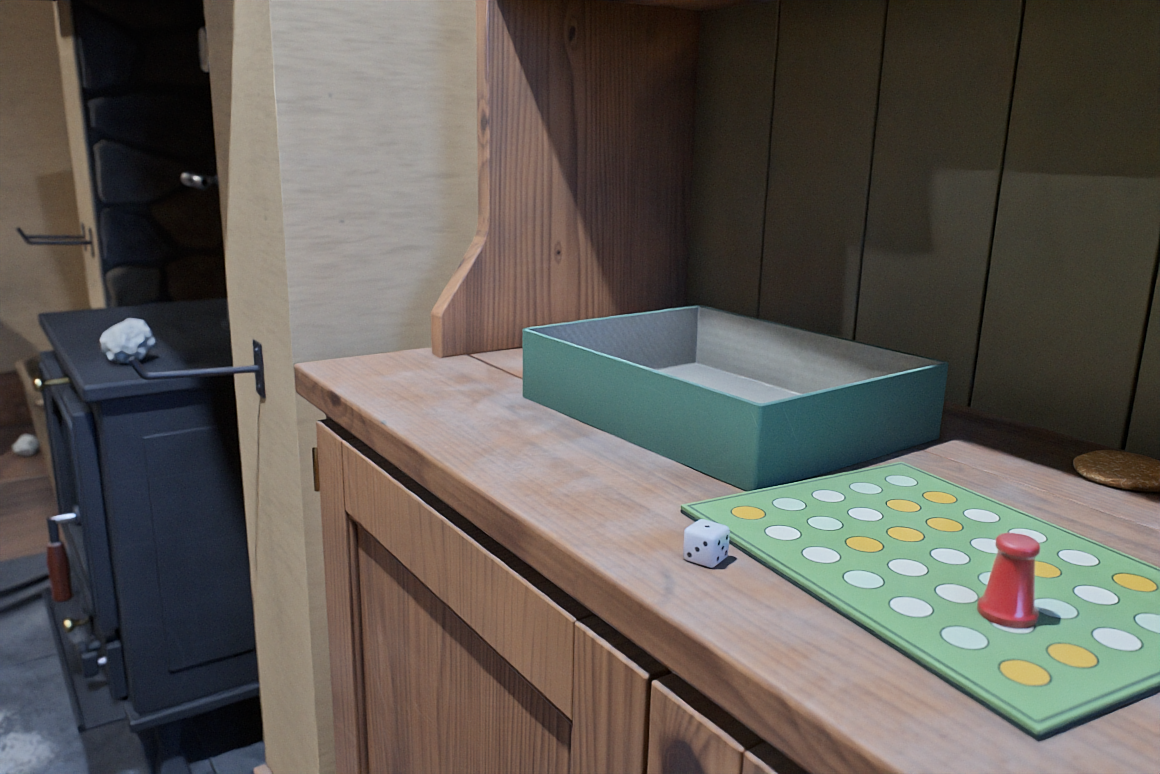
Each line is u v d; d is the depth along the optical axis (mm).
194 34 1930
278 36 845
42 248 3103
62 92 3032
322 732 1039
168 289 2018
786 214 885
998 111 698
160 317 1685
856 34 792
